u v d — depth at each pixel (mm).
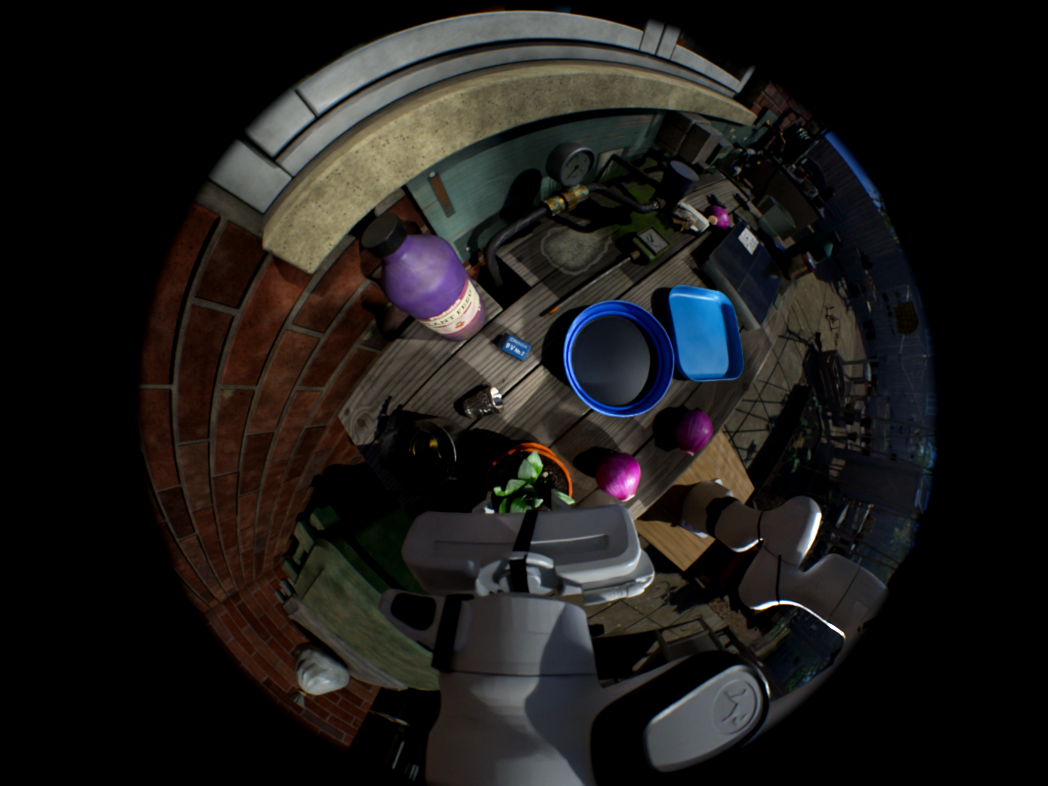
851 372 1178
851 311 1150
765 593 176
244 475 177
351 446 552
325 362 267
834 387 931
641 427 358
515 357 351
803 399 1091
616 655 1257
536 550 154
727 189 342
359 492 971
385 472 362
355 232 156
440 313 235
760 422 1204
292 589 283
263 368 156
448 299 221
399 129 66
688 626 1244
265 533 301
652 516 548
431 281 184
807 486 1037
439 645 61
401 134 72
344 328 257
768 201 612
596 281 338
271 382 179
